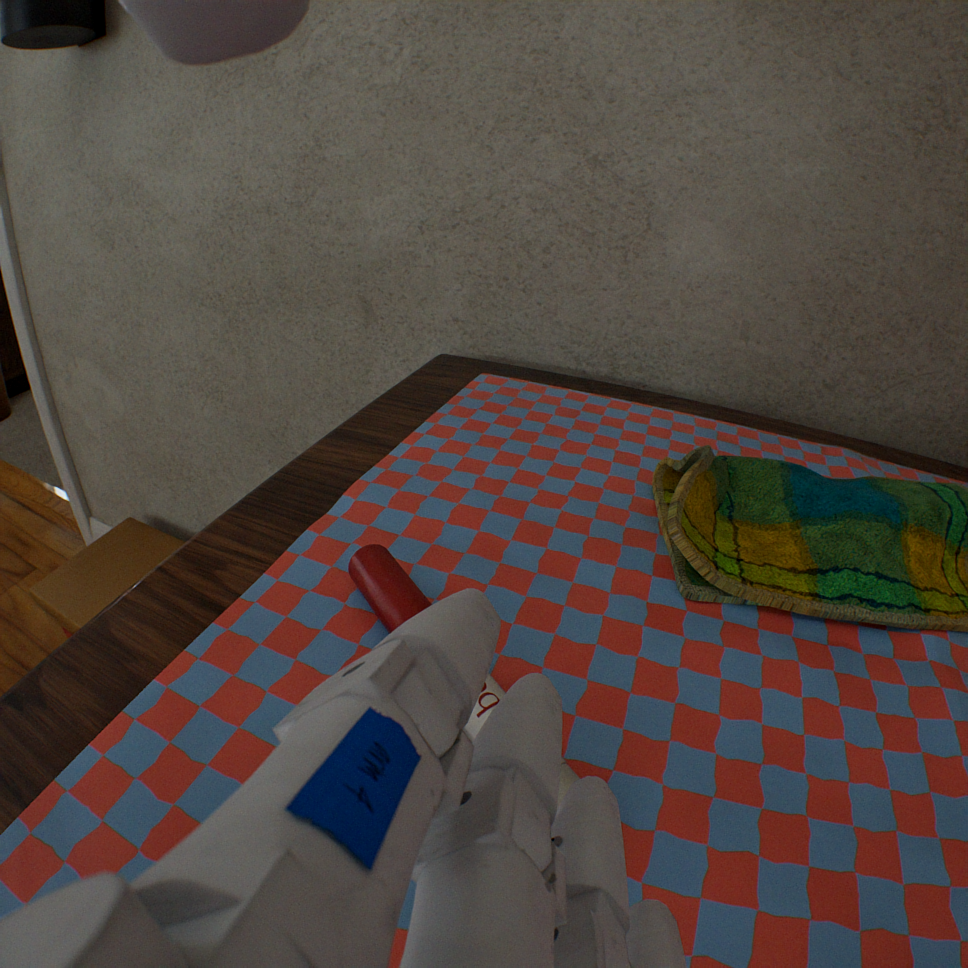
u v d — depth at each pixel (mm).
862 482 247
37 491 1126
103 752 131
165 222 529
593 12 304
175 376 636
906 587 186
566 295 417
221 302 552
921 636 173
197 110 449
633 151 345
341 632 183
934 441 346
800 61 270
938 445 346
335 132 416
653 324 401
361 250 463
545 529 237
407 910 105
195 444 682
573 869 60
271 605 192
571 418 343
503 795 52
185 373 626
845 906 97
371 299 484
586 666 173
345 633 183
